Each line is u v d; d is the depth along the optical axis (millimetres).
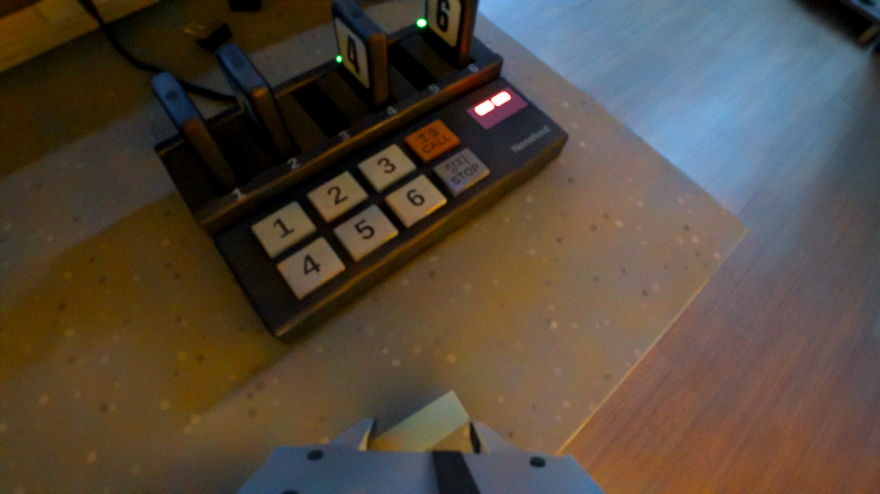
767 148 1633
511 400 271
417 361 277
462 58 331
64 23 372
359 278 264
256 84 227
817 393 1192
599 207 345
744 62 1875
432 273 306
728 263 1371
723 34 1960
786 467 1090
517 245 323
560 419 268
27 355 255
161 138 341
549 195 346
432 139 310
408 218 278
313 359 272
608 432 1102
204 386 258
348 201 280
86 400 247
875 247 1459
